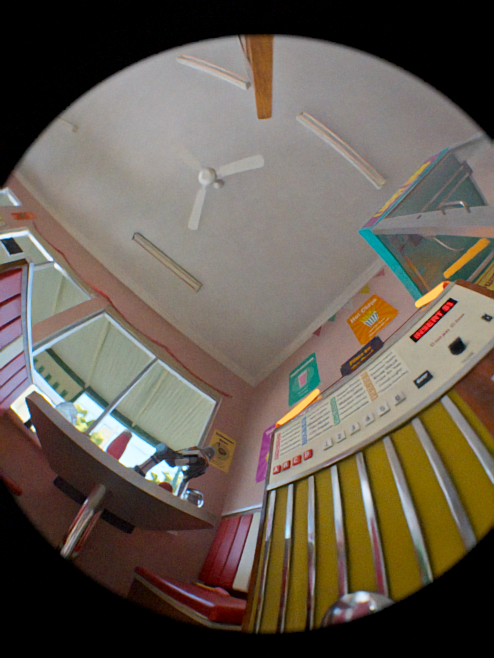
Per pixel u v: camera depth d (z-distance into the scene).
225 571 0.777
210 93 1.542
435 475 0.215
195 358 2.728
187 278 2.537
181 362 2.502
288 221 2.200
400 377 0.405
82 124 1.650
